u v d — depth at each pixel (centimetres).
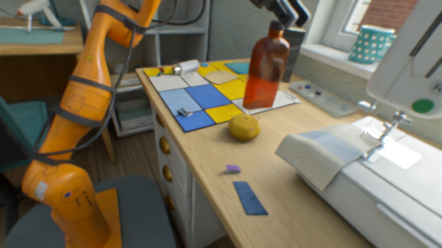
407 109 24.5
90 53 43.9
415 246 21.9
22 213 95.8
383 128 37.0
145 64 146.1
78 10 117.4
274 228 27.3
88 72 43.7
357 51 60.4
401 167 28.6
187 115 46.2
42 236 62.3
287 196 31.8
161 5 135.0
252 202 30.0
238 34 107.9
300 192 32.7
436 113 22.6
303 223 28.3
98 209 55.1
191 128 43.0
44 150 43.3
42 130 43.6
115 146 137.9
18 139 59.2
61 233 63.3
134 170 123.0
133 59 142.1
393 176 27.0
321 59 67.6
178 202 73.1
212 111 49.5
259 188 32.5
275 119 50.2
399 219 22.1
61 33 91.3
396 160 29.8
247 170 35.4
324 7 69.6
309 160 30.3
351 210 27.1
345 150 29.9
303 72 78.8
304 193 32.6
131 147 138.8
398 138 34.8
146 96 167.5
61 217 44.5
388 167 28.3
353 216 27.1
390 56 24.5
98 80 44.8
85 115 44.1
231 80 65.9
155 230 66.9
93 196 51.1
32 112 86.6
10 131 56.5
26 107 89.1
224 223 28.5
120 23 46.3
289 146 32.3
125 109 160.5
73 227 49.3
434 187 26.2
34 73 116.7
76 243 54.3
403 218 22.1
